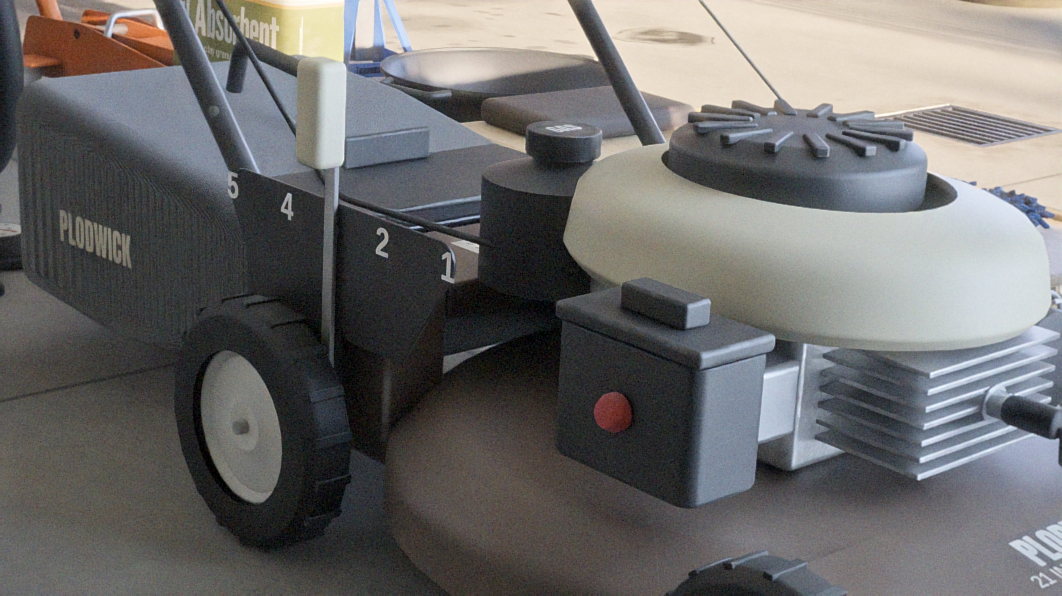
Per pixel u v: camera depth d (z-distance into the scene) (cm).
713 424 121.1
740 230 130.4
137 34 309.8
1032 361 135.1
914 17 440.6
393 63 308.4
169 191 173.7
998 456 141.6
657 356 121.5
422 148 181.4
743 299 129.0
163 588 146.7
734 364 121.0
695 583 115.9
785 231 129.7
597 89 276.6
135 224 178.3
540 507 131.0
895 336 126.9
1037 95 357.0
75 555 151.4
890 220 131.1
